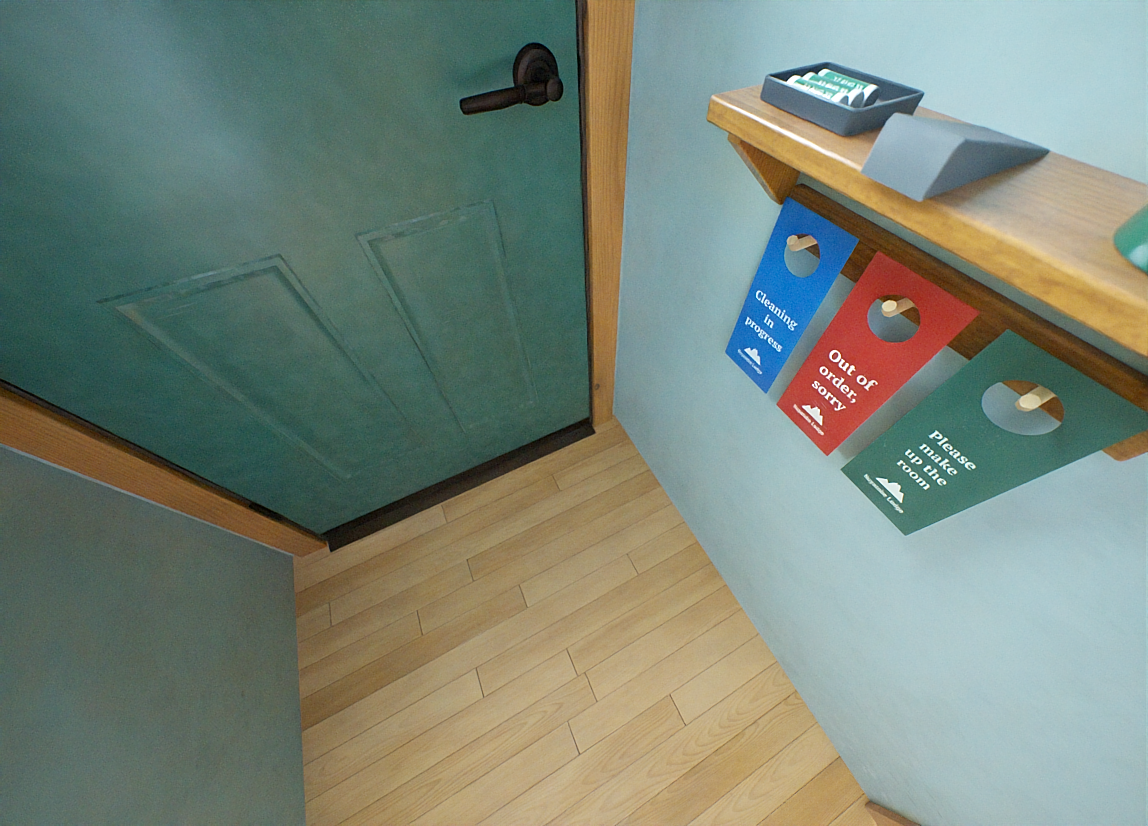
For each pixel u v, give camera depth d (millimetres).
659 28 495
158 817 547
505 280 724
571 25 494
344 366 705
